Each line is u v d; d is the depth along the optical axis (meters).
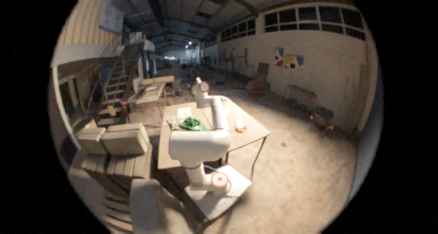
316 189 0.580
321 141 1.468
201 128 1.063
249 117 1.380
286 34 3.284
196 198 0.515
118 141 0.544
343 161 0.639
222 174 0.559
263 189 0.946
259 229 0.393
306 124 2.198
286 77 3.912
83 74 2.079
